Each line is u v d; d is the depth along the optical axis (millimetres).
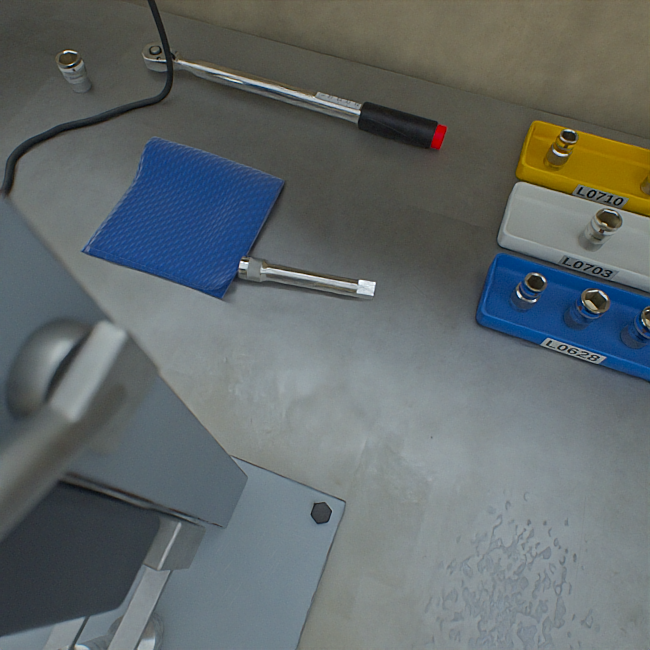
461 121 558
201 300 458
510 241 471
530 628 348
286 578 346
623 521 379
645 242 486
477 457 399
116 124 552
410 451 400
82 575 143
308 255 480
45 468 87
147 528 181
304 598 341
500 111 565
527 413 415
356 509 381
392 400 419
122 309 453
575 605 355
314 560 351
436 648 343
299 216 500
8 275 92
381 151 538
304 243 486
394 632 347
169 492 215
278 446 401
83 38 613
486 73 576
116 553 162
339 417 412
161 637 325
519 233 490
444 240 489
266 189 497
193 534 257
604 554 369
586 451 402
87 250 476
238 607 338
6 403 102
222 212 489
